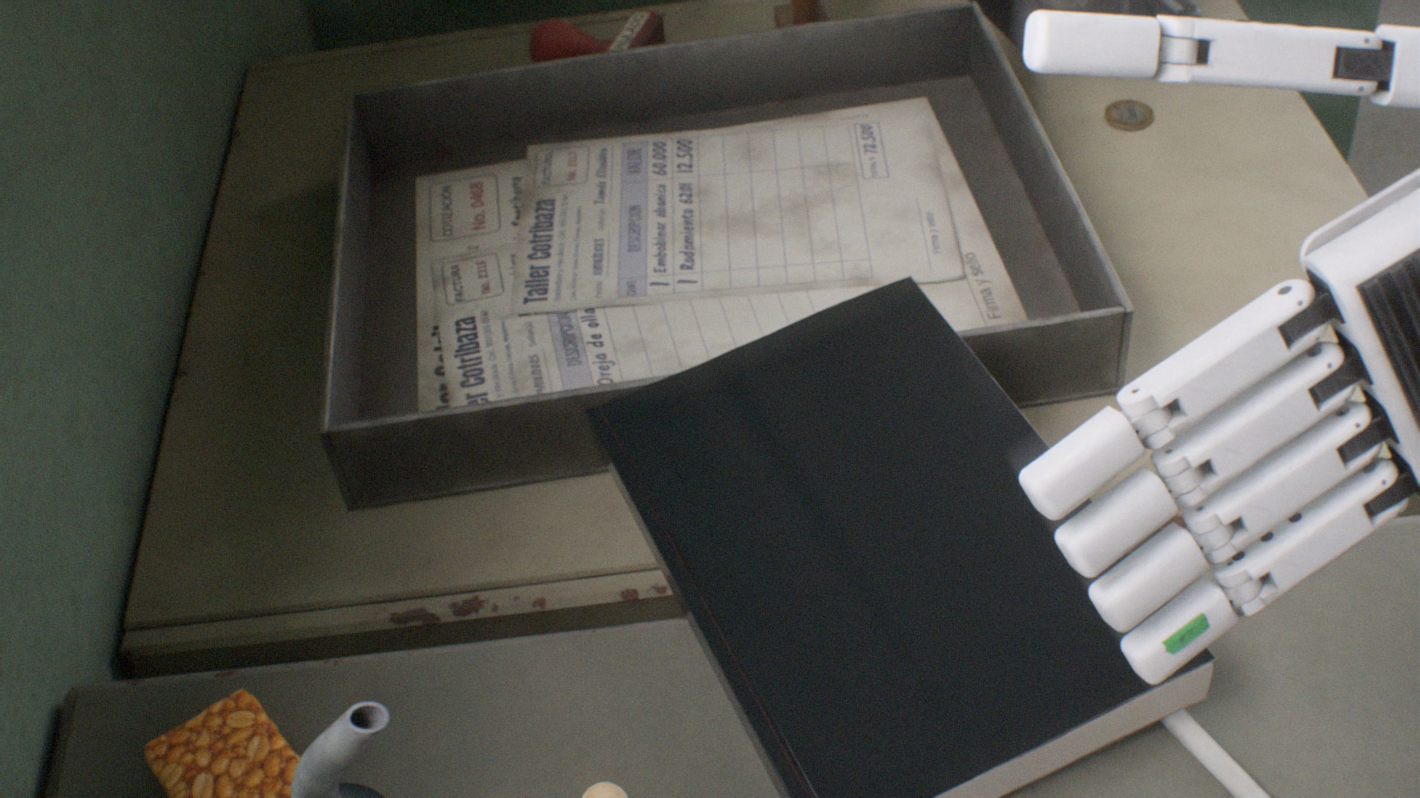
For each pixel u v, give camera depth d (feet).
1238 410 1.253
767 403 1.951
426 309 2.472
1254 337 1.217
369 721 1.047
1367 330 1.203
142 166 2.437
